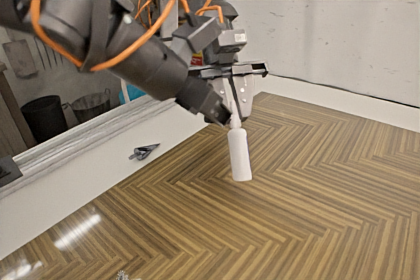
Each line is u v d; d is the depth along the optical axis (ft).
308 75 3.150
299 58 3.168
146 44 0.768
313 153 1.866
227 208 1.470
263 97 2.789
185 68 0.909
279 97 2.770
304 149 1.917
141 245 1.275
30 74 6.775
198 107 0.811
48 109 6.404
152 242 1.290
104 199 1.577
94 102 8.446
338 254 1.149
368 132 2.066
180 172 1.775
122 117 2.365
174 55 0.876
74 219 1.435
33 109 6.995
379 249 1.142
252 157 1.874
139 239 1.308
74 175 1.811
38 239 1.307
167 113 2.600
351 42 2.638
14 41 5.978
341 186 1.547
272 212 1.420
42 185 1.724
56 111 6.678
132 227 1.379
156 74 0.829
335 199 1.459
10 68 6.311
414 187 1.472
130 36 0.723
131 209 1.497
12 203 1.570
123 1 0.724
